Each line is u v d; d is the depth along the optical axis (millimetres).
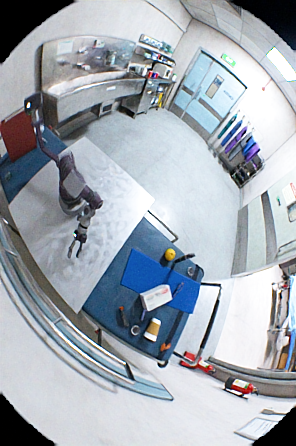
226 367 1005
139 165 1942
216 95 2269
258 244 1708
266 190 2015
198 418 210
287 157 1581
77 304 467
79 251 502
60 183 457
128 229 685
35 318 283
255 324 1928
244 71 1294
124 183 767
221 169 3150
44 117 929
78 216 507
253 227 2020
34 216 483
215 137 3062
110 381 317
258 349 1752
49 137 661
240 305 1887
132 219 712
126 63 1318
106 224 645
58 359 226
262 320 2080
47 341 254
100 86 1026
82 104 1024
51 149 644
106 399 203
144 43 1140
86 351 388
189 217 1993
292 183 1273
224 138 2837
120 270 617
